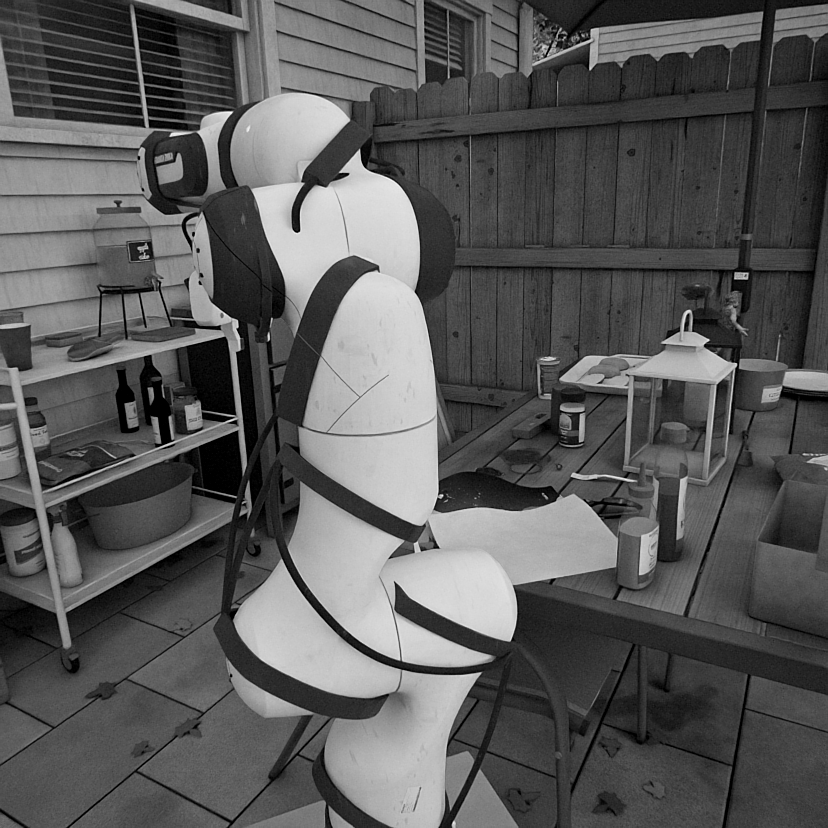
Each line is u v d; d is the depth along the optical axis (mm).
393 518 524
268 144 582
